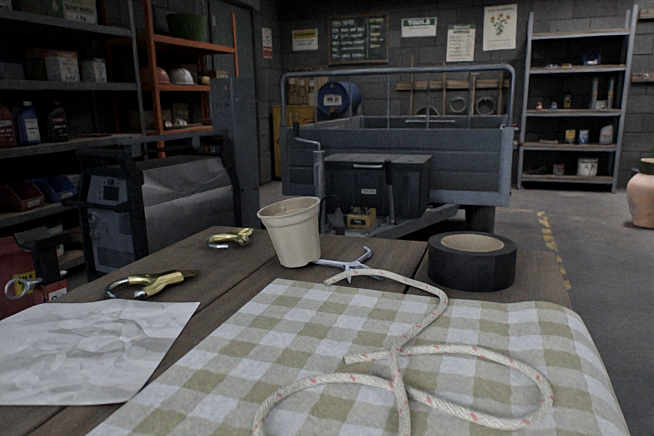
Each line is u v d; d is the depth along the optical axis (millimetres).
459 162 2536
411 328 494
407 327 514
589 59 5156
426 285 616
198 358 461
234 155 2423
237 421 370
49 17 2626
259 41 5746
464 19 5506
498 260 605
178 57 4338
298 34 6182
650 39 4971
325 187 2388
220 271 704
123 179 1831
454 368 432
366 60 5966
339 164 2328
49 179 2972
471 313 540
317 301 585
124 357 471
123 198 1833
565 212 4333
